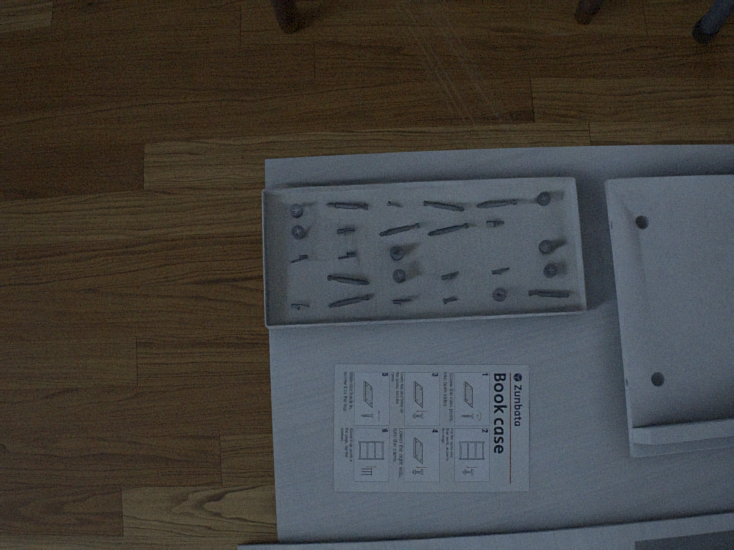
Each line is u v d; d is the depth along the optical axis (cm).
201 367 101.0
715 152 103.8
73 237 103.2
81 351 101.3
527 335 100.9
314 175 103.6
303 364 100.6
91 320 101.8
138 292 102.2
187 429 100.0
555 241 102.2
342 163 103.8
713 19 99.7
